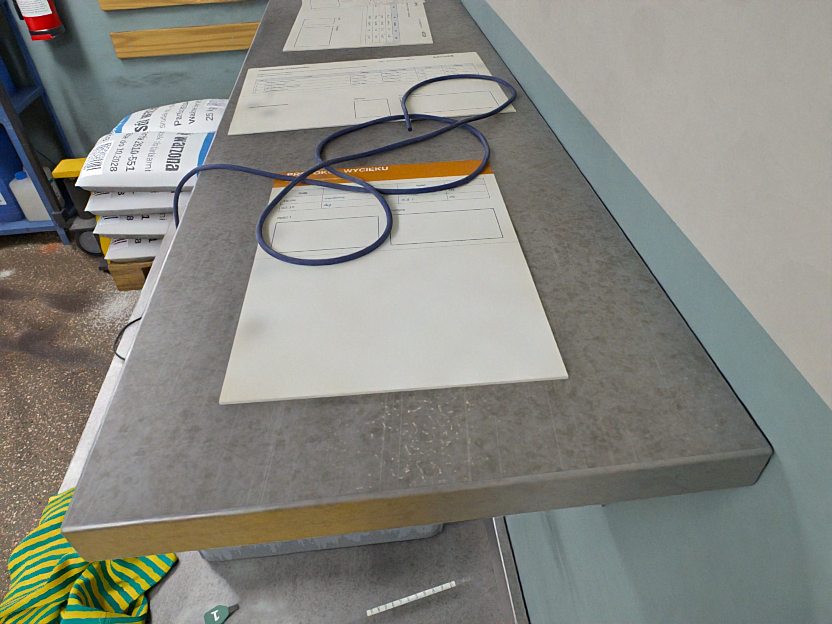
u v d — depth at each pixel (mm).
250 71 518
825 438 174
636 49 271
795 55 171
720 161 214
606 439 202
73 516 186
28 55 2819
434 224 310
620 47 287
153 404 221
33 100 2823
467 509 198
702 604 257
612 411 211
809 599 187
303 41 587
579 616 450
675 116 242
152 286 1269
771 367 196
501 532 720
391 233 305
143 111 2838
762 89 187
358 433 208
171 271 288
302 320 254
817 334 174
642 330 244
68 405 2186
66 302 2673
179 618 729
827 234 166
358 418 213
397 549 791
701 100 222
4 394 2240
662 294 261
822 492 177
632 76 277
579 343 239
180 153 2454
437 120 418
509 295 262
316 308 260
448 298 262
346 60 537
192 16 2798
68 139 3113
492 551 760
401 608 731
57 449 2029
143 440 208
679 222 248
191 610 736
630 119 284
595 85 323
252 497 189
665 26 243
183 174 2403
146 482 195
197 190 352
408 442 204
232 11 2803
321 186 347
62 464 1980
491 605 730
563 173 353
